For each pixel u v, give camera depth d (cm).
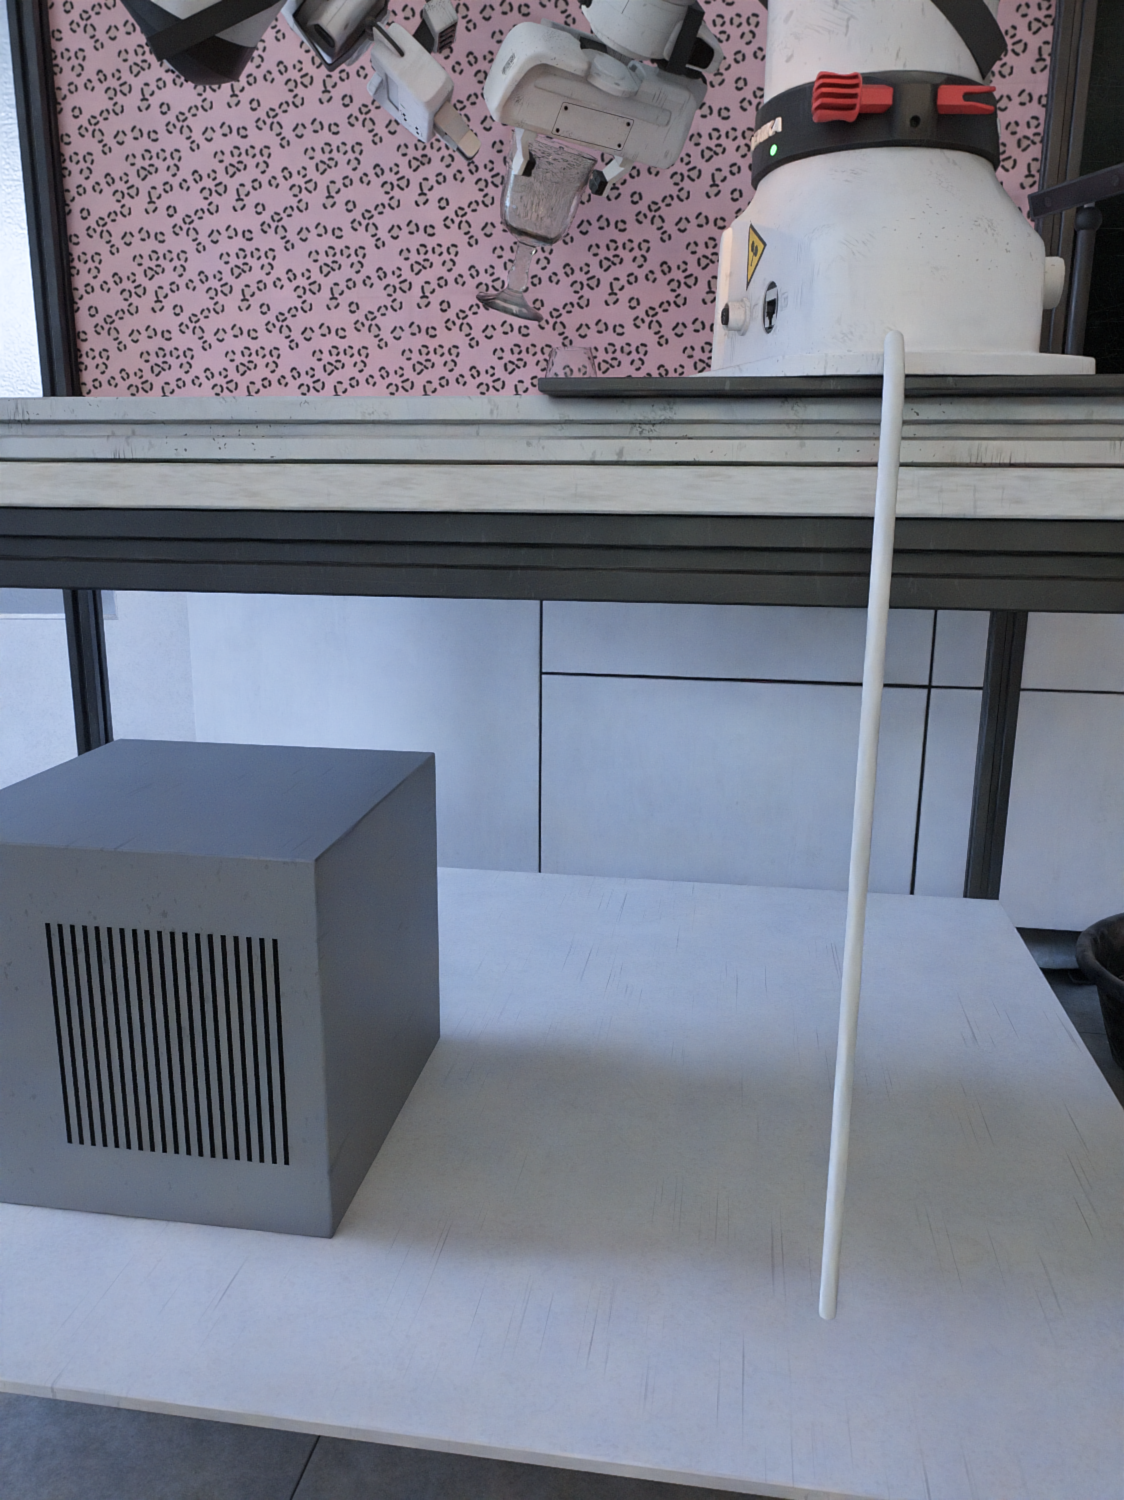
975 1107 110.7
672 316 158.3
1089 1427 73.6
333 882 87.7
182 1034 88.8
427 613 188.3
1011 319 49.6
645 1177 99.4
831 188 52.5
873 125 53.3
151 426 56.9
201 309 168.1
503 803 193.8
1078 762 177.1
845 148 53.9
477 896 164.8
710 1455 71.3
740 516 52.9
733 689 183.1
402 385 166.1
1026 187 148.1
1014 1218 94.2
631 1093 112.8
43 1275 86.8
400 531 55.4
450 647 189.0
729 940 149.9
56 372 169.5
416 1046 113.9
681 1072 116.8
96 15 160.9
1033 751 177.8
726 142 152.3
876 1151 103.4
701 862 190.6
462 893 165.9
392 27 103.9
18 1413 103.8
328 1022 88.0
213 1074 89.2
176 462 58.8
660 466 52.0
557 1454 71.4
